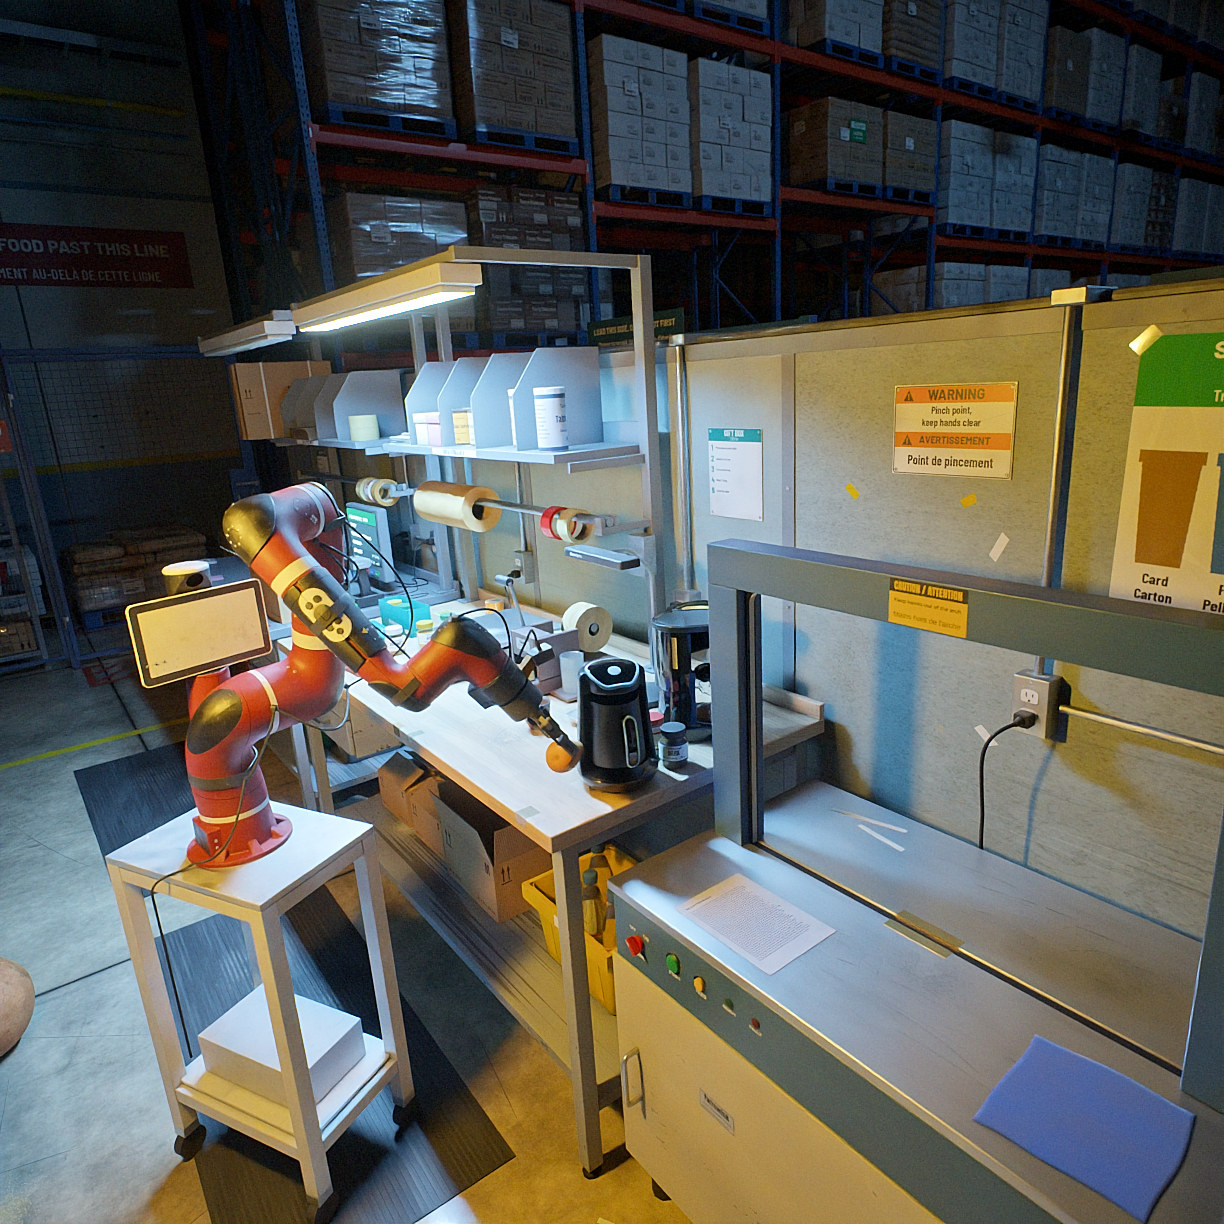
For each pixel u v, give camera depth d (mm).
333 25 5894
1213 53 14477
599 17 7817
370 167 7239
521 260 1920
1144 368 1342
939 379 1628
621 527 2239
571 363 2319
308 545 1616
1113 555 1440
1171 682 990
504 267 7142
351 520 3572
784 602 2078
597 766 1715
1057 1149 1013
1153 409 1344
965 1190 1052
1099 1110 1063
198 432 8131
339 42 5935
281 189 7178
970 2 10193
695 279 10151
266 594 3236
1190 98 14460
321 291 6927
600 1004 2093
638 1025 1640
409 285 1987
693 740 1918
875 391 1748
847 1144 1219
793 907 1500
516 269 7215
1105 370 1389
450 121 6512
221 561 4472
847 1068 1180
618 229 8946
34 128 6964
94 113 7190
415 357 3253
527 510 2518
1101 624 1040
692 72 7990
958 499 1649
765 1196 1412
